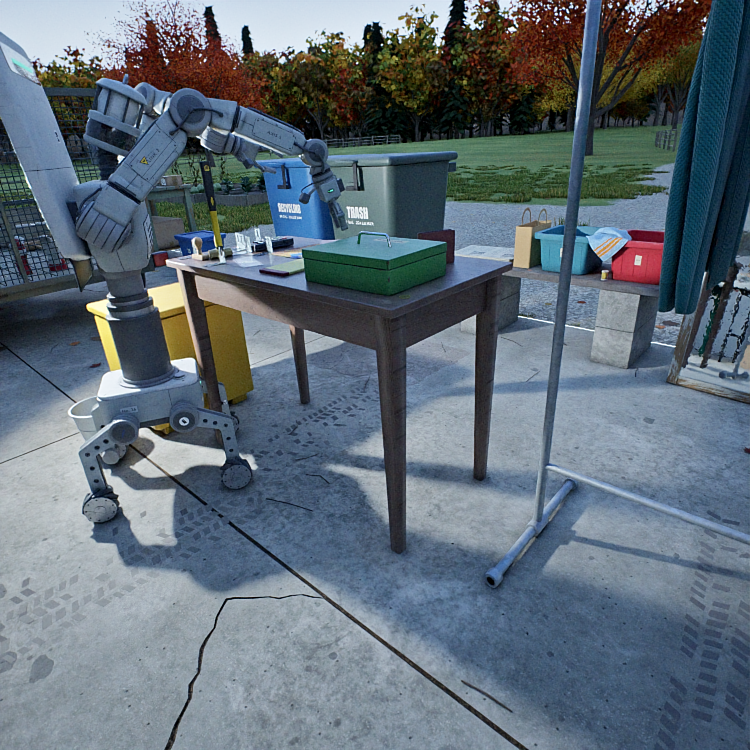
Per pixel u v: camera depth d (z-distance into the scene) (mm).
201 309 1825
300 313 1394
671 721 1007
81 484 1853
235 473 1746
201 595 1360
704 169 752
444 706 1060
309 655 1184
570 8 29047
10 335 3516
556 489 1697
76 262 1487
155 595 1367
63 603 1355
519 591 1322
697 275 874
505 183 12706
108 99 1352
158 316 1648
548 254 2650
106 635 1257
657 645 1161
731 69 697
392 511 1407
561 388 2371
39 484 1865
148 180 1249
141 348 1613
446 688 1097
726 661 1115
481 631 1220
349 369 2693
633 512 1575
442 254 1321
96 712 1080
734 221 1025
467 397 2335
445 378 2532
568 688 1081
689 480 1704
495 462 1856
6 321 3838
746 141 943
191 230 5595
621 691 1069
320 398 2398
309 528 1582
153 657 1196
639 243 2313
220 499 1735
